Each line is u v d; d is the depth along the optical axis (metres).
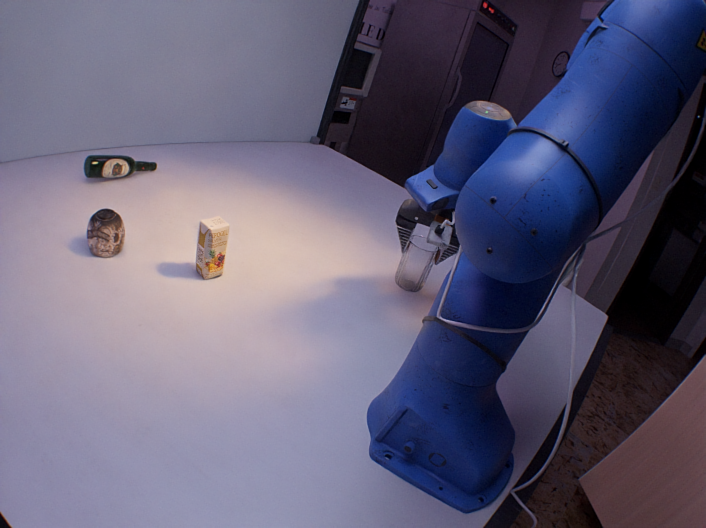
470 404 0.427
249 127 1.408
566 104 0.293
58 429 0.321
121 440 0.355
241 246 0.800
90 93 0.891
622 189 0.298
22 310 0.431
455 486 0.434
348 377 0.579
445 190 0.647
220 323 0.590
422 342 0.446
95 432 0.346
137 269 0.625
